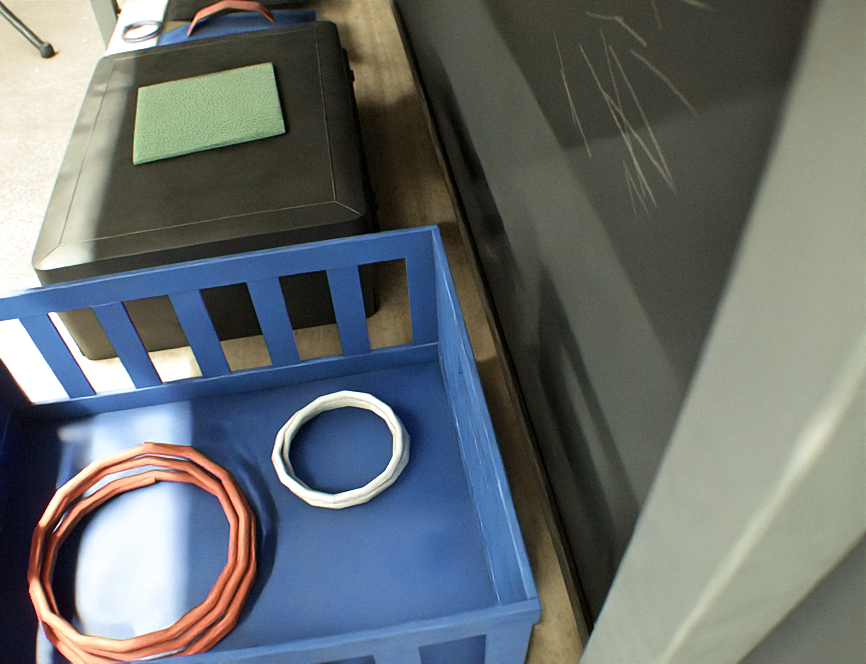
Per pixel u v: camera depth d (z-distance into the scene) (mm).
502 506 404
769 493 139
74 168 694
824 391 116
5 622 506
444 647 498
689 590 188
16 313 532
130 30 1184
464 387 525
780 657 281
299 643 349
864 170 97
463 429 558
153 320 666
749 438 145
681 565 192
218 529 562
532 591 365
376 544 553
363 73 1043
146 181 672
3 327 946
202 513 572
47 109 1331
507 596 450
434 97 1082
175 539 556
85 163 697
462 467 597
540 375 668
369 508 573
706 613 186
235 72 793
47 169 1192
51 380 679
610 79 380
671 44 302
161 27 1177
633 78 349
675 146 318
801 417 124
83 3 1675
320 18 1175
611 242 423
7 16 1427
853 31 93
